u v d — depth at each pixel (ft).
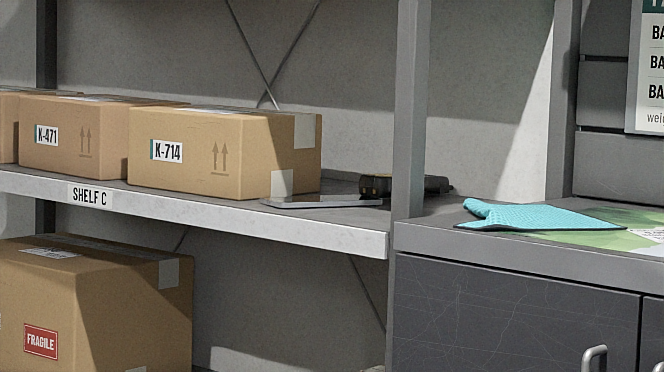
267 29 8.011
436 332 5.584
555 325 5.205
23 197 9.685
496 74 6.973
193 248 8.556
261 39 8.048
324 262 7.837
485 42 7.004
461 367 5.512
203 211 6.565
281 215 6.253
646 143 6.361
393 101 7.426
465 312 5.480
